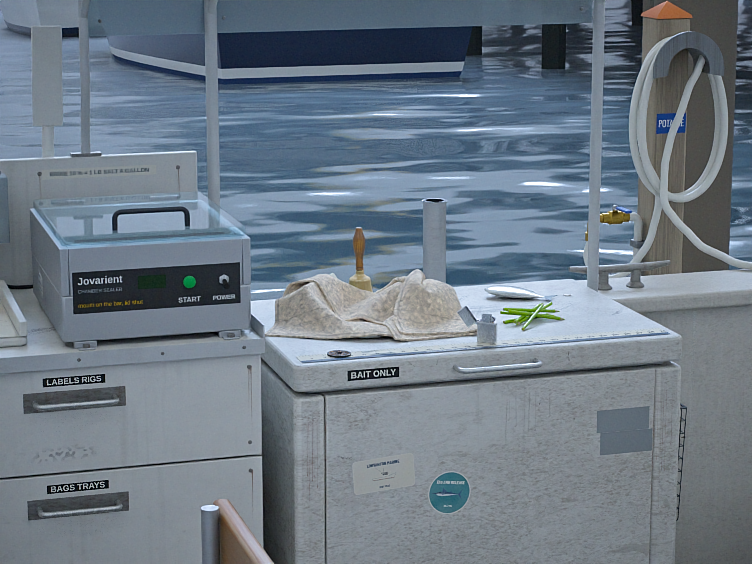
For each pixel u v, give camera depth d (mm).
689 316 4363
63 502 3385
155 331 3387
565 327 3755
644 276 4500
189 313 3399
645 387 3685
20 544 3379
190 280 3381
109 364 3346
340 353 3548
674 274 4522
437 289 3761
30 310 3639
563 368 3625
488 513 3641
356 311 3812
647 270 4392
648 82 4643
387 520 3581
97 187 3835
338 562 3569
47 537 3391
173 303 3386
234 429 3453
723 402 4436
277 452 3633
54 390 3339
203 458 3447
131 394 3382
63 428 3358
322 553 3556
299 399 3482
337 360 3507
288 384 3520
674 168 4780
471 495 3622
